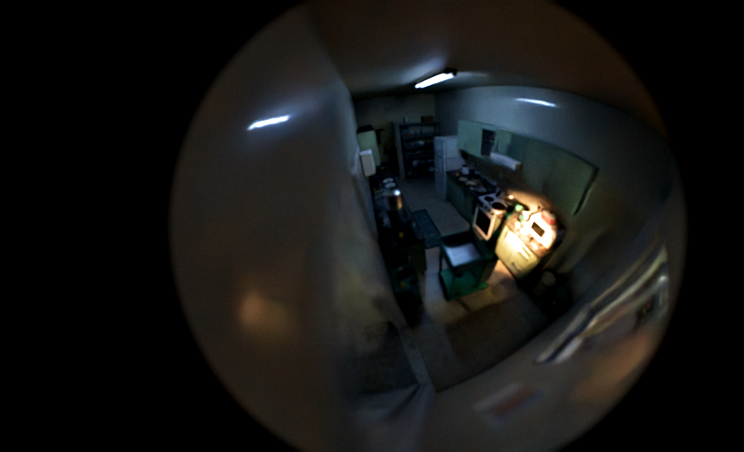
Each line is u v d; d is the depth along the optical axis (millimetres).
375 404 602
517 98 1704
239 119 68
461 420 386
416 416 382
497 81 1556
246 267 94
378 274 1051
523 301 2103
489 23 258
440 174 3968
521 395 387
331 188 523
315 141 394
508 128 2179
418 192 4723
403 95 3680
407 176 5362
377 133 5752
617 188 856
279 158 193
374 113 3766
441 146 3313
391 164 6646
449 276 2356
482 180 3296
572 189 1280
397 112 3984
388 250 1968
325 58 406
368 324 1924
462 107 3055
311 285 233
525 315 1923
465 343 1755
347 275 1133
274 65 87
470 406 540
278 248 168
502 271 2577
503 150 2139
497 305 2127
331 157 582
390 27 327
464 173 3569
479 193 2869
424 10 206
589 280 1399
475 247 1964
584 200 1295
